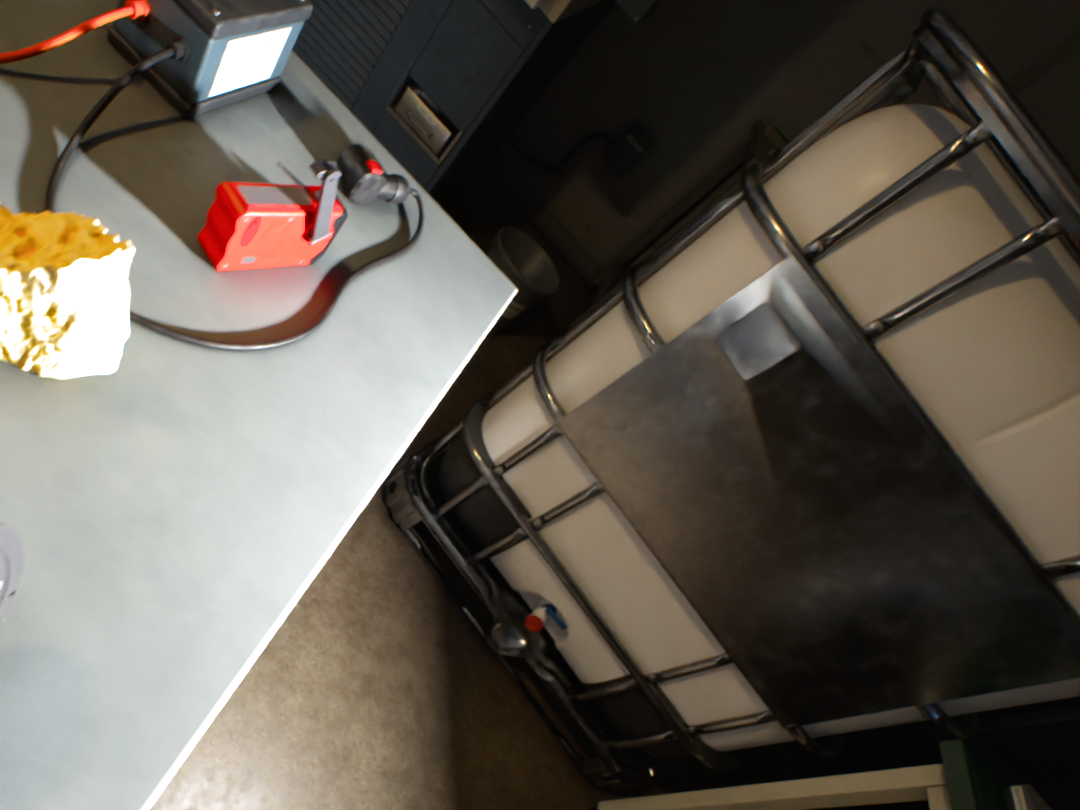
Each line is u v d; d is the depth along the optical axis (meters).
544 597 1.470
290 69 0.712
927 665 1.013
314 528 0.463
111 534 0.378
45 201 0.453
